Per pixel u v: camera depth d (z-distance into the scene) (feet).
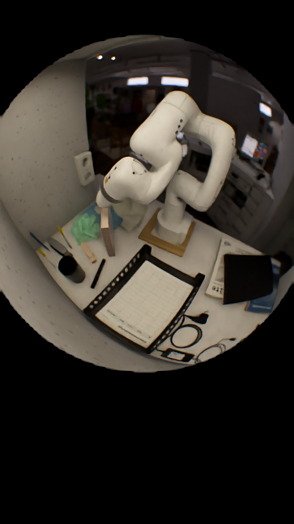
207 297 1.351
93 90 29.317
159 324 1.116
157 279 1.554
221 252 1.750
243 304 1.123
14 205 1.179
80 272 1.398
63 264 1.402
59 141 1.468
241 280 1.320
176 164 1.016
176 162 1.006
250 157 3.927
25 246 1.179
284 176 2.347
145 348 0.864
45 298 0.610
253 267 1.422
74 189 2.054
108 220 1.461
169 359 0.710
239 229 4.658
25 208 1.361
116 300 1.330
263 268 1.363
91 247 1.867
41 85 0.731
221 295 1.280
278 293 0.938
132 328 1.071
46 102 0.978
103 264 1.662
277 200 2.650
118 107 18.016
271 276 1.210
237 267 1.475
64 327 0.437
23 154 1.079
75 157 1.756
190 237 2.045
